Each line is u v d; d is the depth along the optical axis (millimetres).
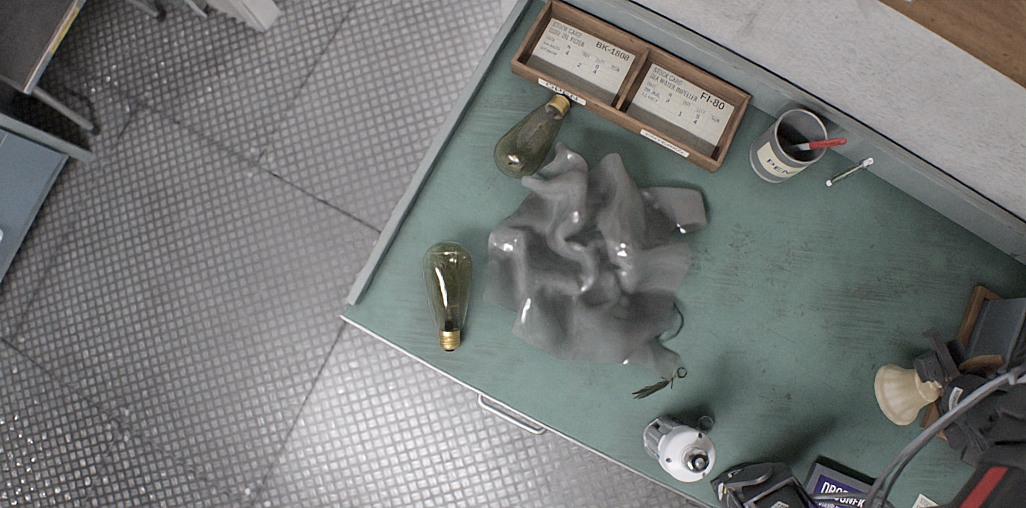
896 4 531
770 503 620
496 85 842
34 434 1671
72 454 1665
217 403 1689
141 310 1720
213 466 1667
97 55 1819
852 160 828
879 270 813
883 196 826
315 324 1718
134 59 1816
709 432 787
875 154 780
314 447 1676
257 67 1810
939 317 805
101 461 1664
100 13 1838
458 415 1689
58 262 1736
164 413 1684
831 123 771
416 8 1833
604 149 831
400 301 806
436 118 1789
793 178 828
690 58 809
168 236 1747
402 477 1668
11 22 1502
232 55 1816
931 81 623
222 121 1789
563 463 1674
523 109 838
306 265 1738
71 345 1706
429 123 1788
